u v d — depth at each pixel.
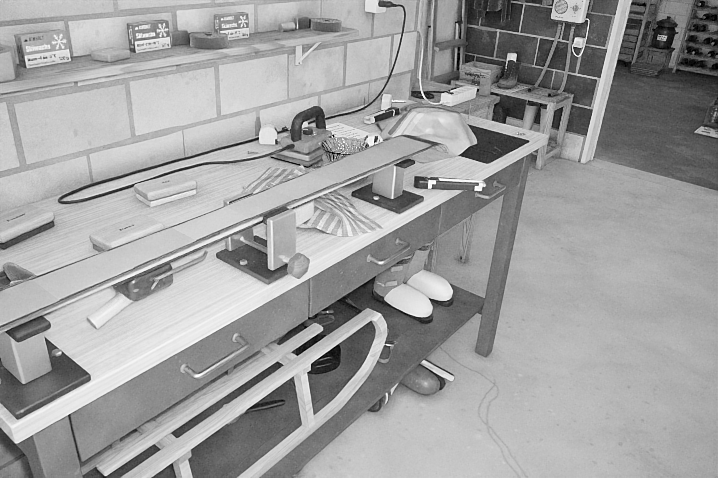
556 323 2.483
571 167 4.155
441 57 4.392
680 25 7.442
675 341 2.417
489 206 3.490
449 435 1.903
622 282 2.808
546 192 3.728
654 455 1.873
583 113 4.122
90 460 1.434
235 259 1.079
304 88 1.843
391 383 1.778
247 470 1.437
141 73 1.388
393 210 1.318
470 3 4.350
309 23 1.728
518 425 1.958
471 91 2.438
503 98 4.448
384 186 1.349
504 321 2.475
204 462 1.482
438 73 4.434
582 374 2.203
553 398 2.081
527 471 1.792
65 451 0.835
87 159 1.354
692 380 2.206
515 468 1.800
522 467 1.804
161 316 0.935
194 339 0.924
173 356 0.949
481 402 2.044
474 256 2.949
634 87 6.527
